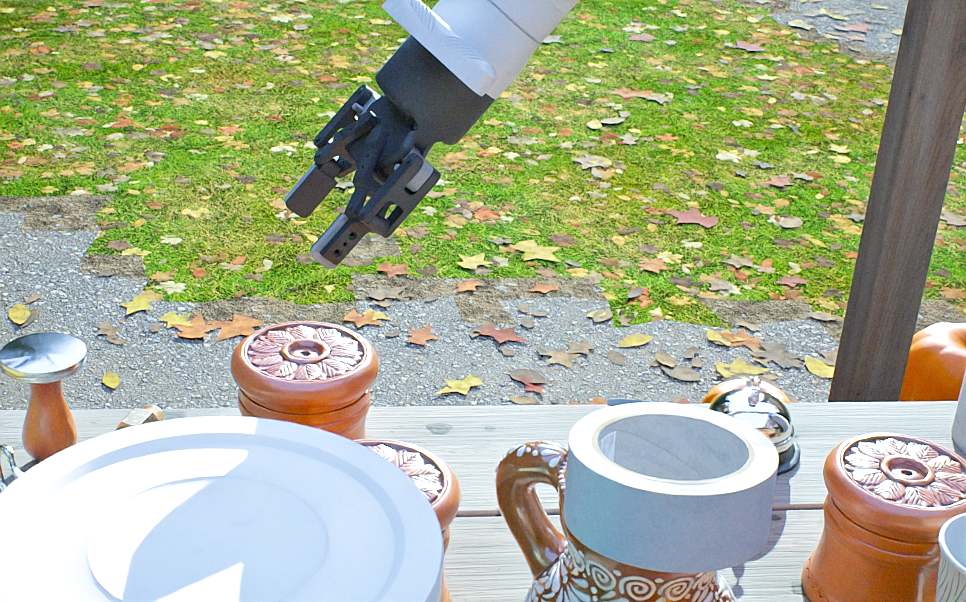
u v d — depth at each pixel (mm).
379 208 974
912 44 2209
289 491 696
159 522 668
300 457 724
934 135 2239
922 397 2686
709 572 791
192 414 1116
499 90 1007
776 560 1001
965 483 924
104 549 647
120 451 714
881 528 899
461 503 1035
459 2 985
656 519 721
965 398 1140
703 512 719
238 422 743
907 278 2349
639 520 725
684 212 3587
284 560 649
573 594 815
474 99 995
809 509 1066
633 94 4388
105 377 2689
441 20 951
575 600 812
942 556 848
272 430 738
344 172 1071
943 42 2171
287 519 677
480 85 943
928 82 2198
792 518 1047
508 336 2945
